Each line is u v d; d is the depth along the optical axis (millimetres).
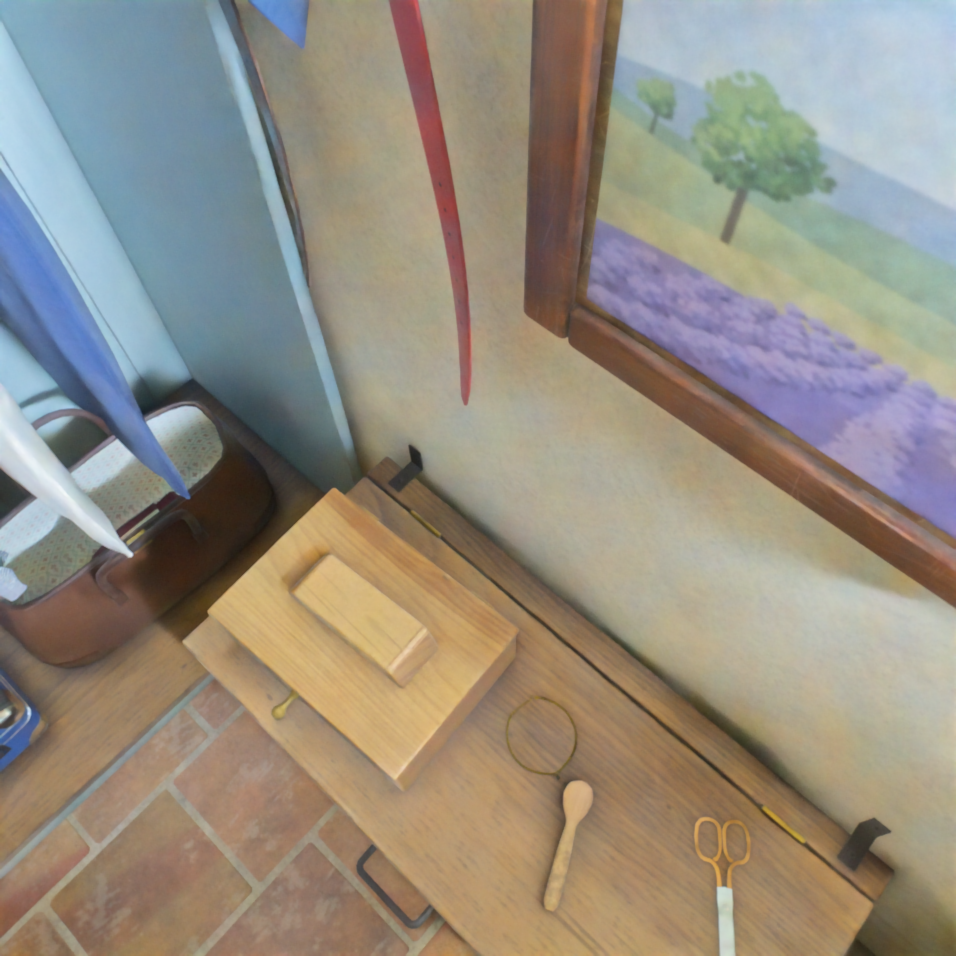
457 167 730
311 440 1545
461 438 1138
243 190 989
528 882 1044
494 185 710
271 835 1495
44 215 1408
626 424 819
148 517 1660
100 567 1439
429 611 1094
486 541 1270
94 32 983
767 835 1064
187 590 1630
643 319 585
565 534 1110
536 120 514
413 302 964
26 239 748
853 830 1101
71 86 1164
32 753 1512
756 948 1004
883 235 411
